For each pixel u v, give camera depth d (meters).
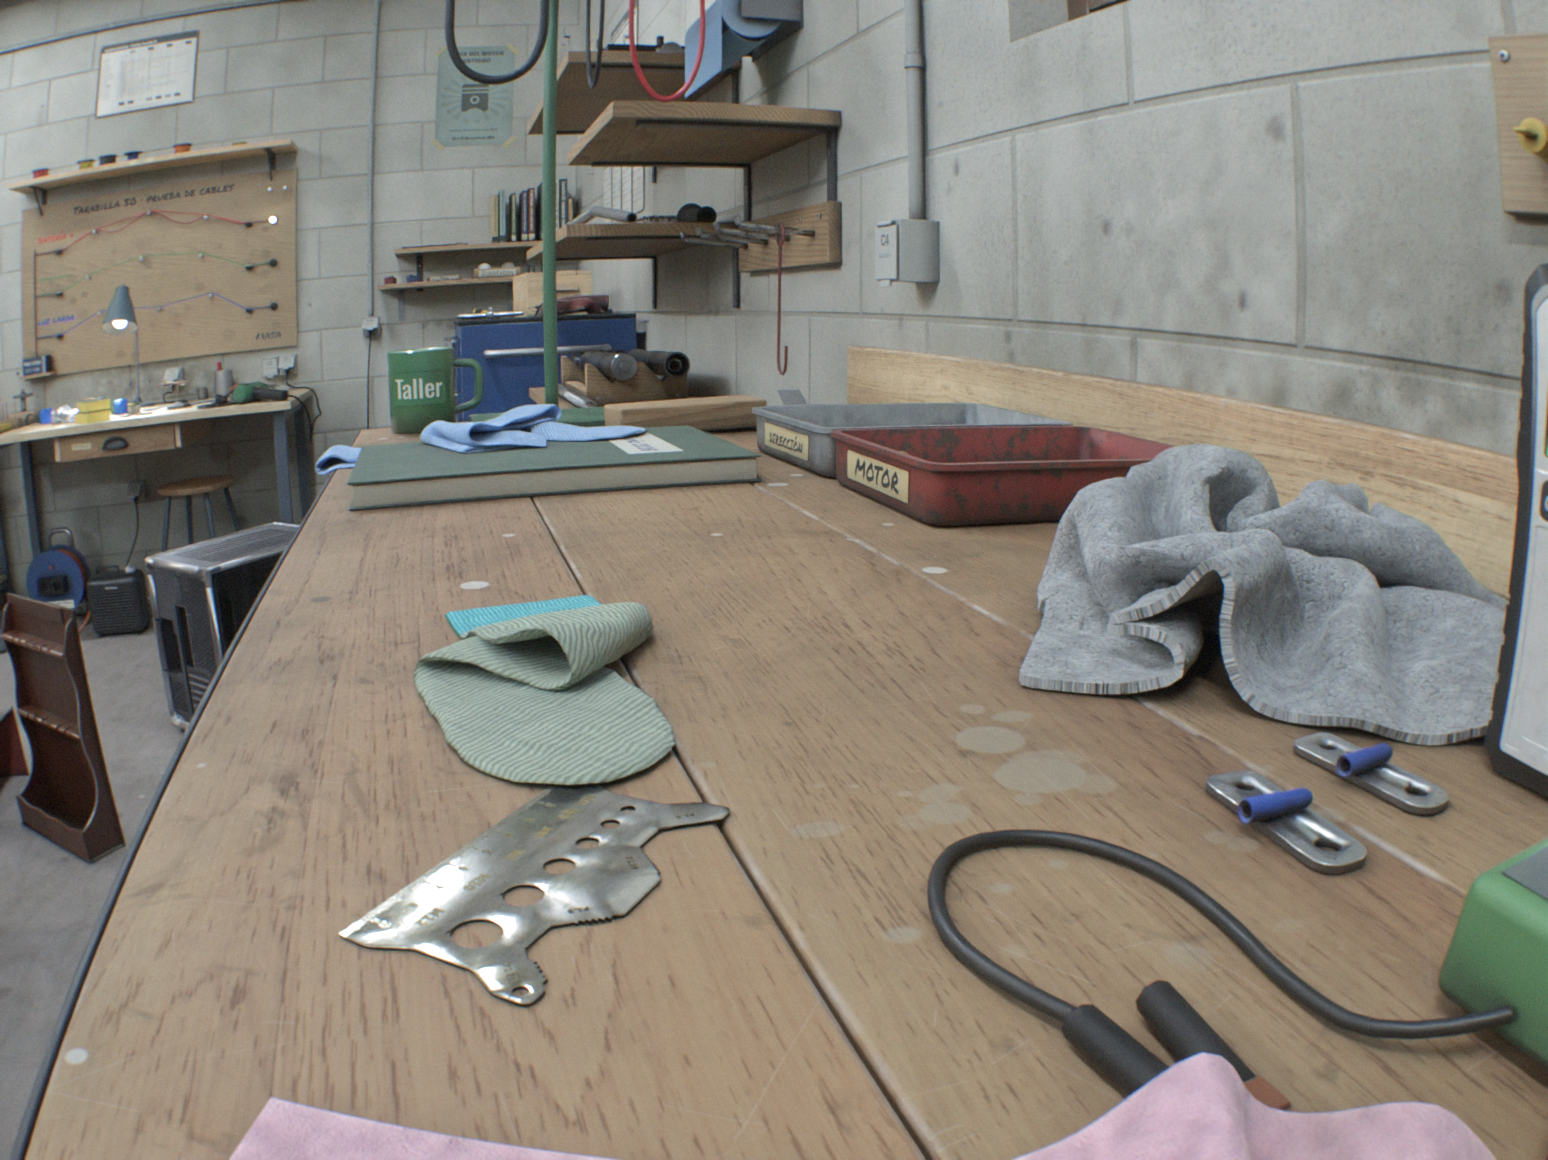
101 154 3.214
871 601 0.482
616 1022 0.193
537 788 0.296
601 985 0.205
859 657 0.407
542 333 2.637
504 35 3.579
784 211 1.628
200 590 2.265
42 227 3.191
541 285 2.912
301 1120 0.153
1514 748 0.264
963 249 1.092
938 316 1.168
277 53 3.332
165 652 2.415
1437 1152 0.109
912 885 0.244
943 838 0.266
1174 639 0.353
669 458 0.777
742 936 0.224
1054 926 0.223
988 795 0.290
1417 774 0.283
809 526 0.641
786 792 0.294
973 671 0.390
